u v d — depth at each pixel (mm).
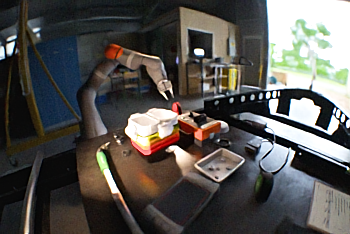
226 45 4630
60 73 2114
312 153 442
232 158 550
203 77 3724
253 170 485
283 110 1368
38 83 1866
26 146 1212
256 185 387
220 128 707
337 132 826
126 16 4768
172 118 523
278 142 937
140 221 325
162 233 267
